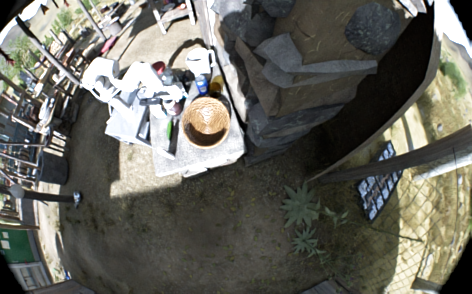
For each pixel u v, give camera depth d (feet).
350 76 0.947
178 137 2.519
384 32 0.386
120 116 3.344
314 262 3.072
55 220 3.018
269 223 3.616
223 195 3.915
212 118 2.593
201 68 2.455
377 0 0.232
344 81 1.016
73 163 4.303
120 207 3.785
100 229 3.458
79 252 2.905
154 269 3.125
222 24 1.602
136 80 1.636
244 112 2.518
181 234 3.569
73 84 6.194
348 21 0.413
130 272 2.983
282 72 0.917
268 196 3.858
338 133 3.782
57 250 2.535
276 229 3.547
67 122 4.620
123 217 3.679
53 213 3.356
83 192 3.894
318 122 1.922
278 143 2.304
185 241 3.500
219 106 2.676
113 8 8.485
